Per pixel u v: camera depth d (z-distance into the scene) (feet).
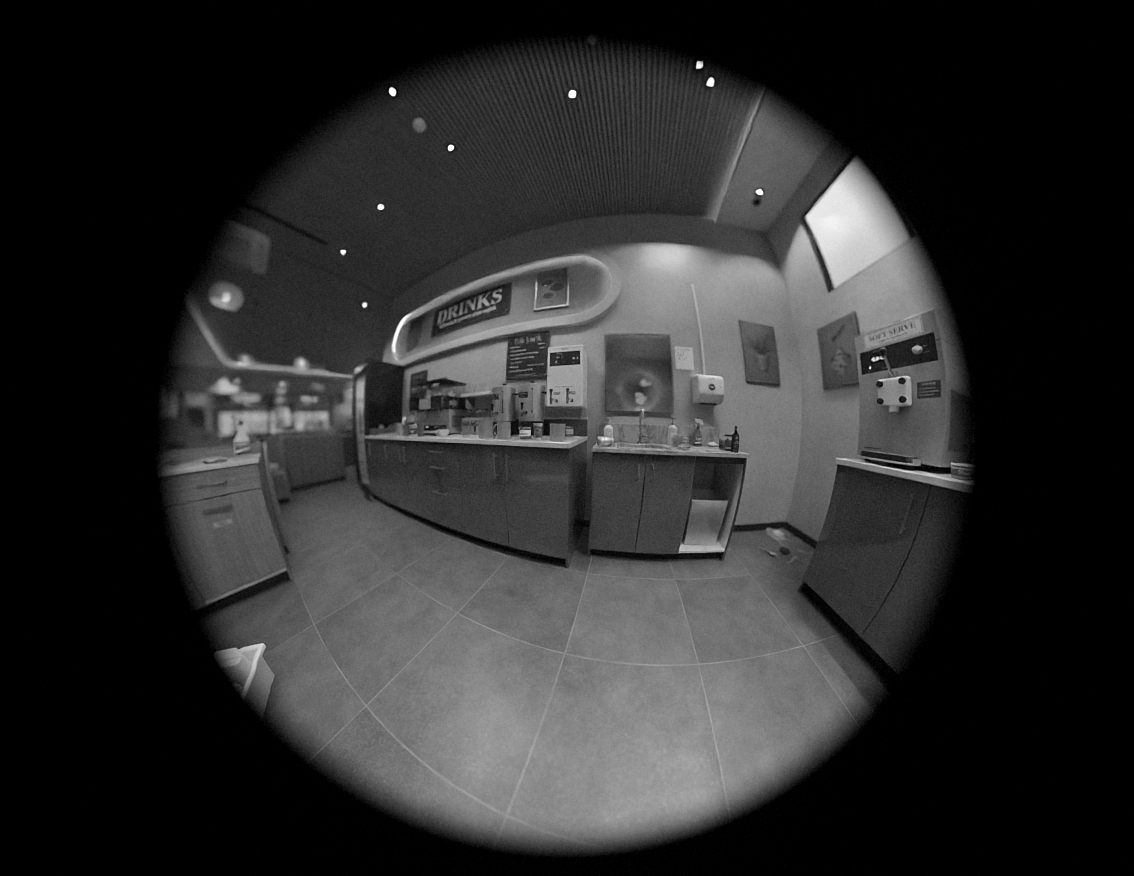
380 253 4.445
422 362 7.305
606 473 4.098
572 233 5.048
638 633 2.219
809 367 3.223
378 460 5.662
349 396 20.962
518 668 1.667
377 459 5.683
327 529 3.430
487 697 1.192
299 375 12.668
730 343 4.293
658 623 2.346
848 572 1.006
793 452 3.962
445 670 1.405
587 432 5.711
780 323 3.616
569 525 3.909
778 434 4.106
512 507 4.109
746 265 3.613
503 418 5.358
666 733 0.721
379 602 2.095
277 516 1.819
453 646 1.807
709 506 3.787
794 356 3.619
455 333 6.655
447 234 4.829
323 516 3.951
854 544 1.053
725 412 4.591
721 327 4.303
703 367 4.592
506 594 3.107
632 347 5.056
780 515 4.198
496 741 0.706
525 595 3.135
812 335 2.840
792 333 3.516
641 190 3.276
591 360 5.468
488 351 6.320
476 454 4.225
